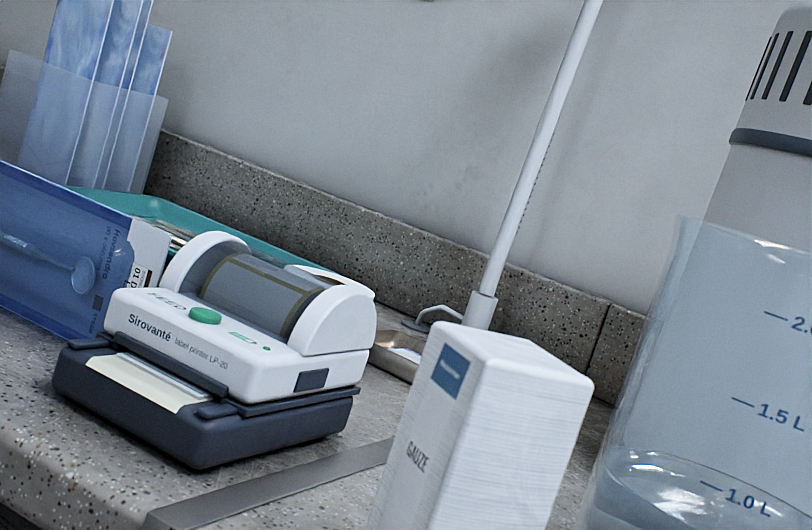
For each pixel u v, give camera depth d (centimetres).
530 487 40.1
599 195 97.7
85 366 53.2
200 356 52.9
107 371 52.6
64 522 47.4
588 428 83.8
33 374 57.0
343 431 63.5
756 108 67.8
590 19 92.3
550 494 40.8
